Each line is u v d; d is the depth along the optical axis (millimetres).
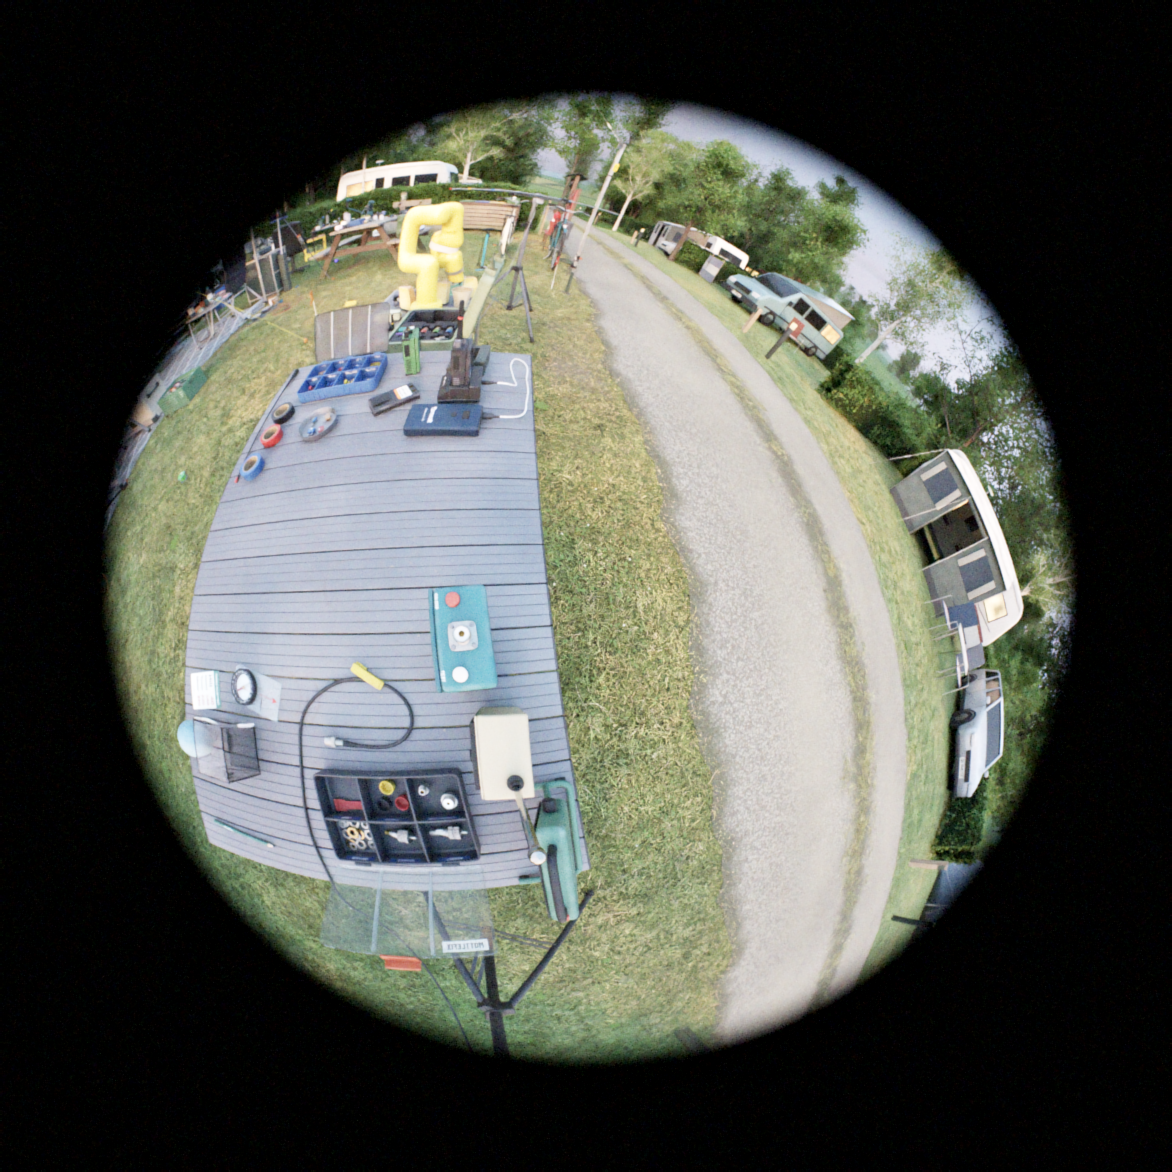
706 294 5472
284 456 356
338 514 371
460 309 358
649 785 1038
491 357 602
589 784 979
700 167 3172
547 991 467
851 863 1100
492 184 2577
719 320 4159
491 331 1767
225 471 789
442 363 550
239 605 260
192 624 202
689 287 5245
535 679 393
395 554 386
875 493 3693
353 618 336
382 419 452
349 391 434
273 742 225
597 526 1388
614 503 1469
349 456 407
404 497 419
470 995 357
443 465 460
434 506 431
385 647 340
